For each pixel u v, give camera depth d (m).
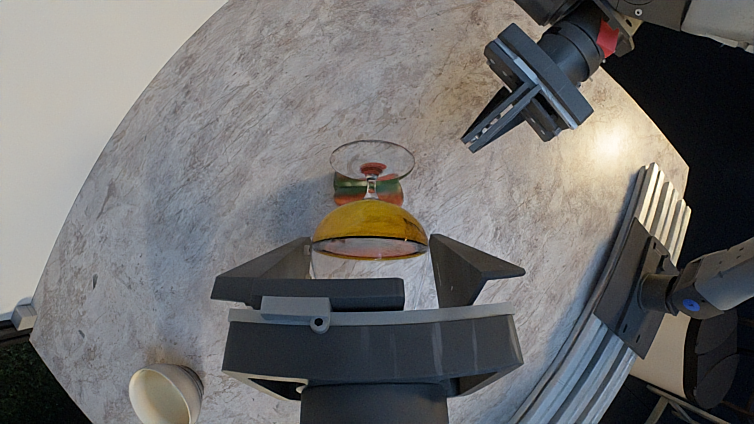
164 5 0.327
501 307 0.093
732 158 1.280
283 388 0.119
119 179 0.389
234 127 0.406
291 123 0.409
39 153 0.271
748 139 1.323
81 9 0.218
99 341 0.354
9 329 0.296
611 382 0.343
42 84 0.228
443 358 0.081
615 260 0.390
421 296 0.390
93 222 0.378
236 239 0.388
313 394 0.084
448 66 0.430
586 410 0.346
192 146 0.400
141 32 0.325
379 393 0.078
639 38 1.333
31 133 0.245
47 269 0.361
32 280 0.340
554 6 0.184
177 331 0.368
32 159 0.264
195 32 0.425
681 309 0.262
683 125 1.269
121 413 0.340
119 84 0.350
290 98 0.414
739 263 0.165
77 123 0.313
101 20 0.252
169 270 0.378
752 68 1.454
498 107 0.202
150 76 0.402
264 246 0.389
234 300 0.094
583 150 0.426
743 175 1.272
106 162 0.391
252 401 0.362
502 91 0.261
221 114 0.408
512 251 0.401
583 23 0.179
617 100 0.445
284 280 0.095
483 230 0.403
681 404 0.837
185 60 0.417
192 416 0.283
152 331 0.365
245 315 0.091
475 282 0.108
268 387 0.101
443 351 0.083
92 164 0.384
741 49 1.473
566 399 0.359
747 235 1.214
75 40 0.237
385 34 0.433
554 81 0.187
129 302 0.367
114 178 0.389
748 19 0.077
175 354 0.363
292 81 0.417
